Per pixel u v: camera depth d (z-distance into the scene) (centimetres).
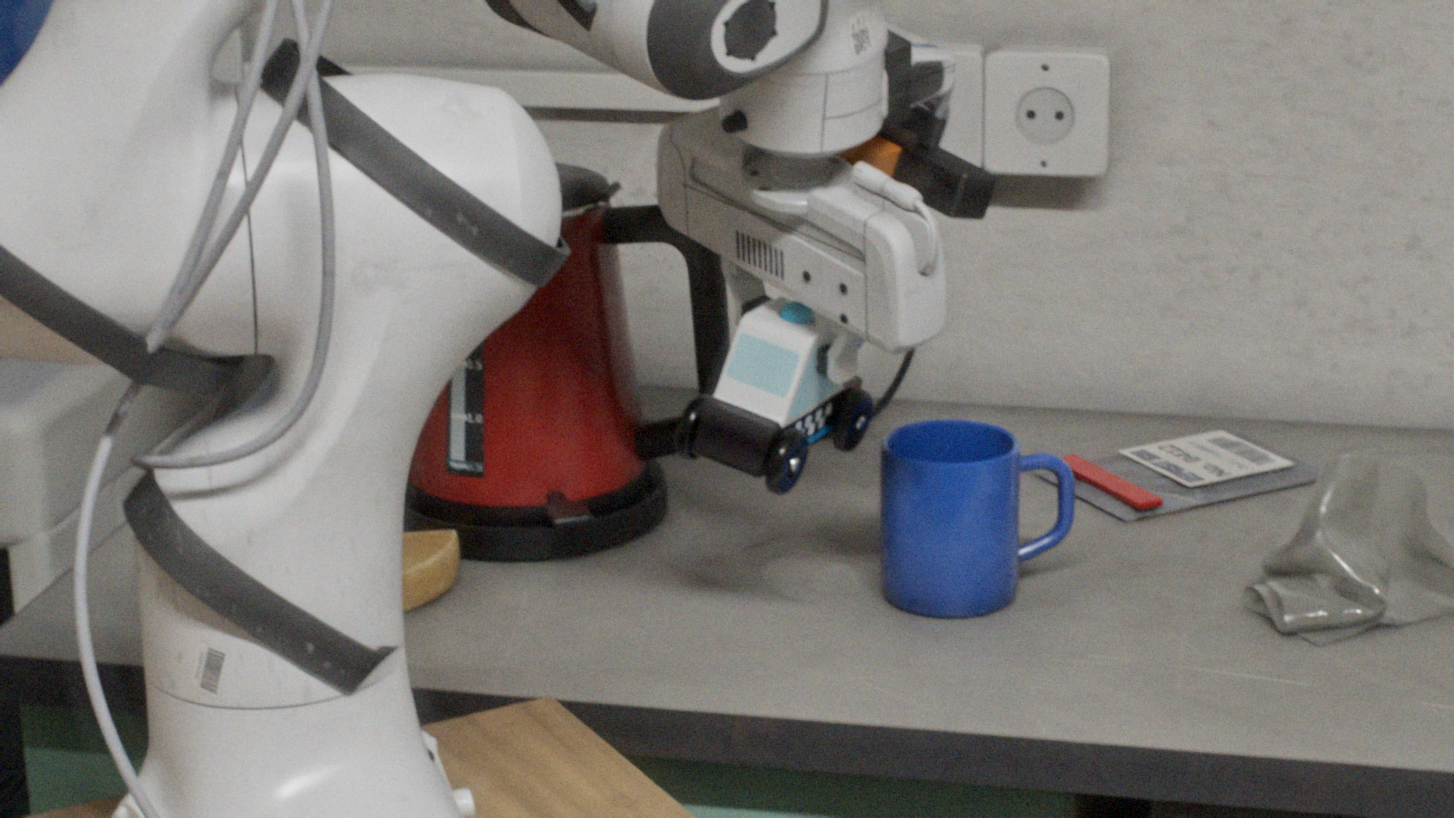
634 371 183.5
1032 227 202.1
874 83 151.3
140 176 111.0
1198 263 200.2
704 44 140.4
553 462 178.6
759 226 158.5
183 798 120.2
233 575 116.5
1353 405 200.8
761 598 172.6
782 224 157.2
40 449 185.3
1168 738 153.1
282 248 112.9
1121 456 193.3
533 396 177.5
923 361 207.0
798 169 157.0
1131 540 180.5
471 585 175.5
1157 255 200.7
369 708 120.8
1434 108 193.3
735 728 157.4
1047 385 205.4
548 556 178.9
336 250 113.4
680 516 186.1
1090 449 196.8
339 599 118.5
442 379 118.6
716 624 169.0
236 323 114.4
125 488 197.9
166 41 109.4
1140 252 200.9
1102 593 172.4
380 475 118.2
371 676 120.7
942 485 166.3
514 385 177.3
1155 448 193.6
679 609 171.3
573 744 147.9
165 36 109.3
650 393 210.2
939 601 168.5
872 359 207.8
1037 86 194.4
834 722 155.9
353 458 116.6
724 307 179.5
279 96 114.3
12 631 170.0
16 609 188.4
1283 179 197.1
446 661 164.6
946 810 159.6
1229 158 197.5
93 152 110.5
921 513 167.2
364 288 114.1
